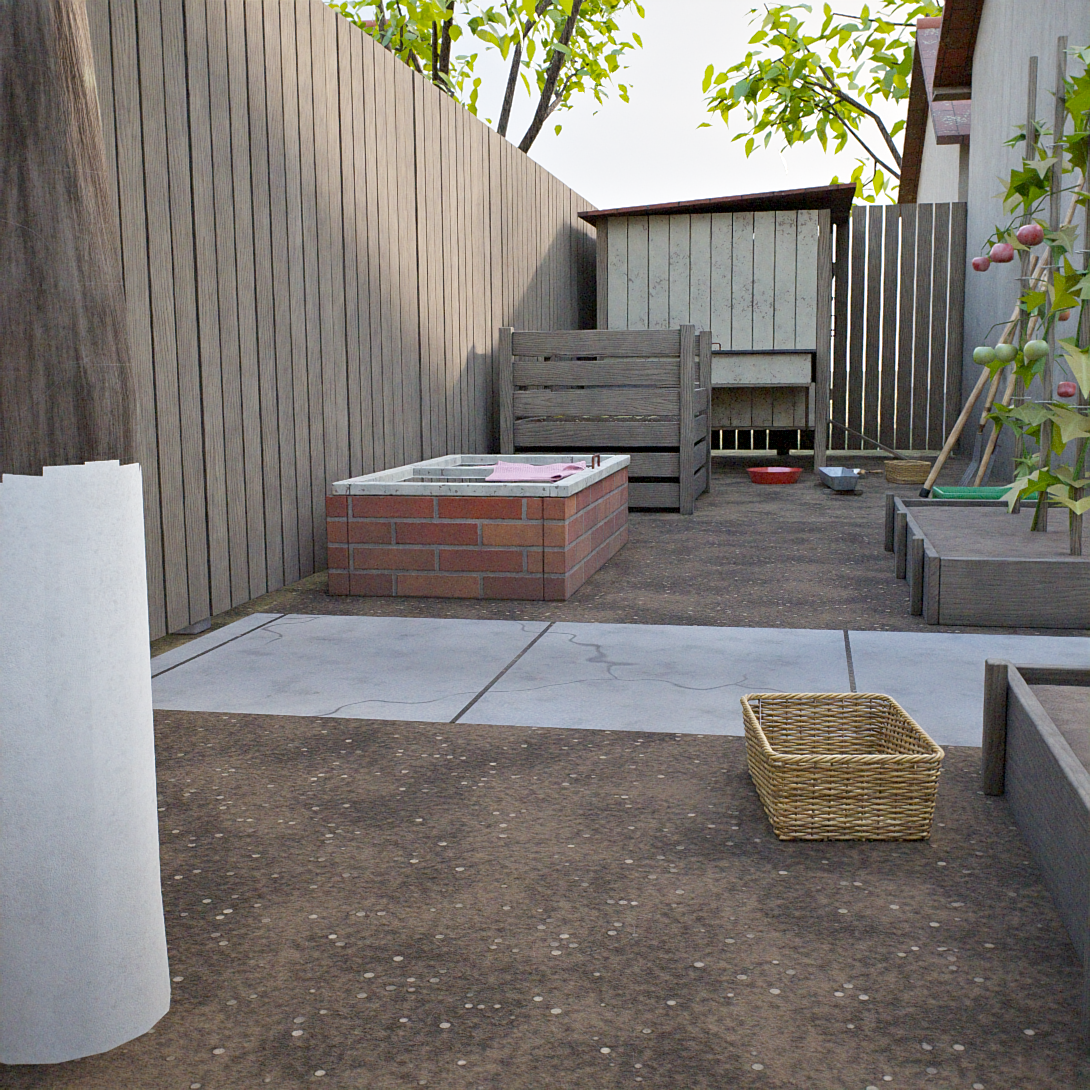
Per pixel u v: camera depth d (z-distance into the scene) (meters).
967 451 9.198
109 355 1.195
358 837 1.845
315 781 2.101
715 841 1.816
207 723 2.456
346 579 3.837
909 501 4.765
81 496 1.184
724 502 6.437
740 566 4.344
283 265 3.736
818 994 1.369
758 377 7.770
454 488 3.733
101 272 1.193
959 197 10.082
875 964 1.436
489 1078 1.213
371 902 1.618
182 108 3.130
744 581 4.036
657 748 2.265
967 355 9.295
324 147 4.035
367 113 4.418
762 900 1.612
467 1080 1.210
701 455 6.587
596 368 5.932
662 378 5.878
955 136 9.731
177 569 3.140
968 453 9.138
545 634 3.255
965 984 1.388
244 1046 1.275
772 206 8.293
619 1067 1.229
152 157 2.988
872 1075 1.211
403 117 4.815
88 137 1.193
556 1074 1.218
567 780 2.093
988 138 8.374
